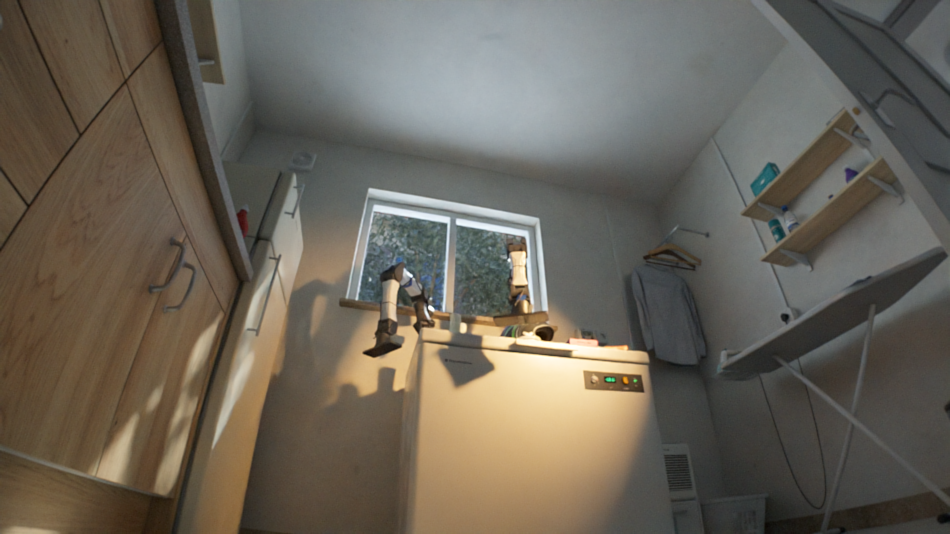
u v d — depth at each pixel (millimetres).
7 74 369
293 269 2015
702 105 2674
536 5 2178
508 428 1498
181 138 846
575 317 2687
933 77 1327
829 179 1936
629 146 3000
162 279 863
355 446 1949
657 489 1503
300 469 1826
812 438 1830
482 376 1581
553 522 1354
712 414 2542
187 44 715
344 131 2900
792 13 1260
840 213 1767
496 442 1460
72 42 463
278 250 1676
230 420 1287
